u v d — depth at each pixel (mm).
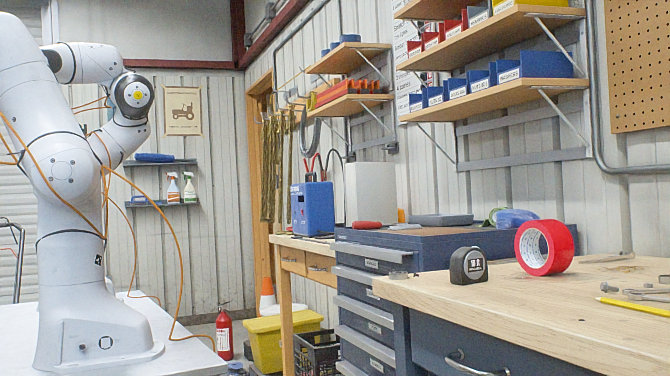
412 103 2066
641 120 1372
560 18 1541
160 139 5276
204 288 5374
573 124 1610
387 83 2682
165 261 5279
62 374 995
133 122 1679
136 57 5240
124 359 1036
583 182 1590
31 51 1041
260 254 5470
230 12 5503
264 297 4135
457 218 1907
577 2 1546
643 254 1415
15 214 4830
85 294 1048
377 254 1603
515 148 1848
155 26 5295
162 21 5316
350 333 1841
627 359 640
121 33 5199
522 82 1472
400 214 2485
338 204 3349
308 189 2597
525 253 1215
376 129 2818
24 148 1004
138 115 1652
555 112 1666
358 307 1750
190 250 5359
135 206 5083
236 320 5451
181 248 5315
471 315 922
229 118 5484
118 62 1635
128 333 1059
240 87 5524
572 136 1616
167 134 5295
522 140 1814
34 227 4871
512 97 1667
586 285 1042
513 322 824
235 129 5519
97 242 1077
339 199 3330
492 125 1946
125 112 1635
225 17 5500
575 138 1606
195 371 987
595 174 1545
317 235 2608
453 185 2198
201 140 5395
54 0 5011
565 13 1520
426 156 2383
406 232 1692
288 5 3873
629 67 1397
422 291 1072
